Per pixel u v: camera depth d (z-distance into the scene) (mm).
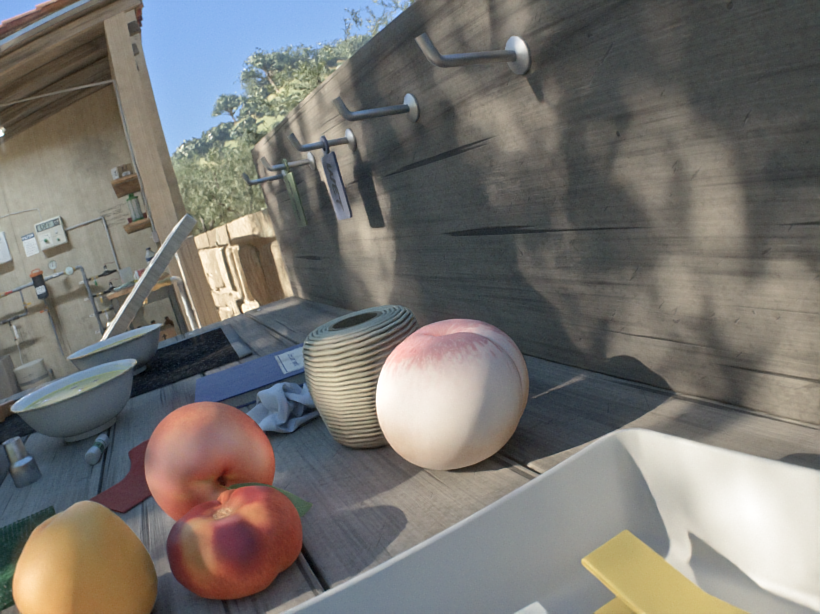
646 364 377
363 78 612
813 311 253
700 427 310
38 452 610
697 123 282
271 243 1626
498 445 332
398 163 606
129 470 486
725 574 191
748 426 293
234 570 257
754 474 174
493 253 502
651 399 363
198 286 2523
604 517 223
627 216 351
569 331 442
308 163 846
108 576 239
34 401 652
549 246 431
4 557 354
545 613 172
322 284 1012
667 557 215
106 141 5468
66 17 3908
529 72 384
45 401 638
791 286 261
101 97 5408
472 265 541
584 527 218
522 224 452
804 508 158
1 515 442
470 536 194
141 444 508
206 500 321
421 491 337
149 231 5709
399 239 666
